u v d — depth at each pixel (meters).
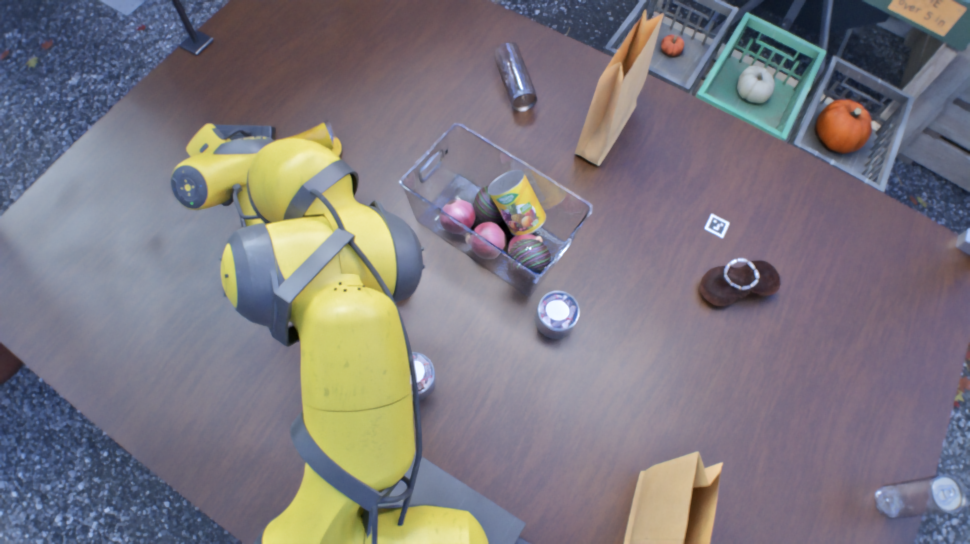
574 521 1.002
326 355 0.554
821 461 1.048
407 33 1.450
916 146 2.124
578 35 2.431
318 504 0.577
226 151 0.924
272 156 0.680
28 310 1.133
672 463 0.872
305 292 0.590
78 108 2.231
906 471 1.041
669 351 1.130
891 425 1.076
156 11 2.453
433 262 1.196
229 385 1.084
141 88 1.368
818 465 1.045
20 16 2.449
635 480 1.032
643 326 1.150
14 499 1.635
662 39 1.700
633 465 1.042
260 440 1.045
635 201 1.265
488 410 1.078
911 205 2.135
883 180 1.362
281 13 1.473
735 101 1.645
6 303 1.138
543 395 1.091
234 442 1.042
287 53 1.417
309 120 1.334
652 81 1.404
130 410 1.059
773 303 1.175
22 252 1.185
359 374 0.554
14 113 2.223
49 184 1.255
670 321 1.155
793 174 1.306
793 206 1.271
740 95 1.632
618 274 1.194
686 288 1.185
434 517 0.627
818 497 1.022
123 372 1.088
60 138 2.169
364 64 1.405
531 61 1.420
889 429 1.073
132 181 1.261
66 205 1.233
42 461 1.687
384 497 0.576
